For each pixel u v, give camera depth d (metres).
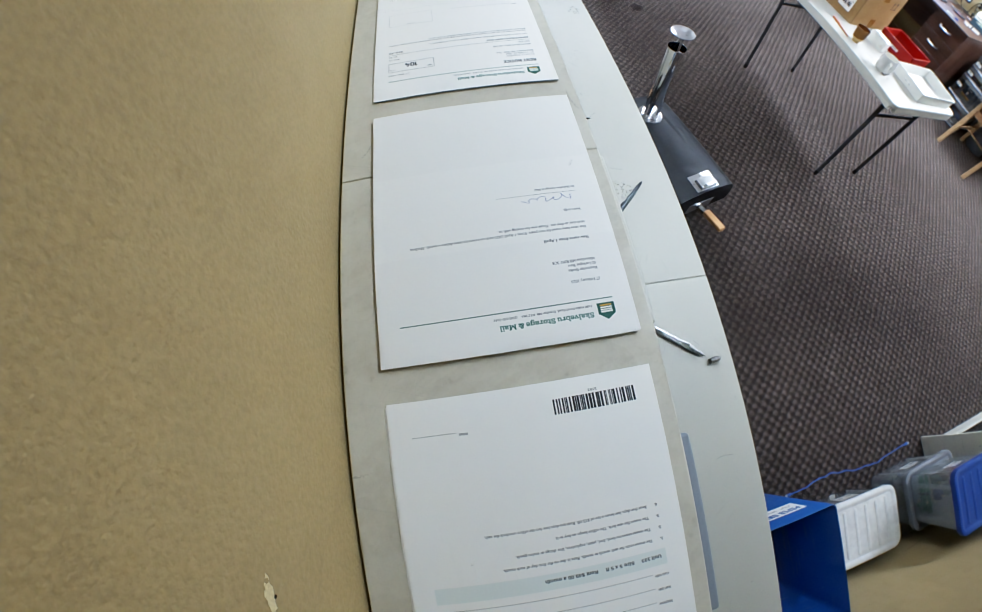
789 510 1.130
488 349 0.317
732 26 2.541
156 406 0.117
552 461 0.290
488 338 0.320
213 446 0.145
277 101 0.247
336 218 0.362
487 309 0.328
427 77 0.424
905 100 1.327
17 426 0.063
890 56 1.333
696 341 0.802
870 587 1.027
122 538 0.087
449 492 0.283
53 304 0.080
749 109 2.204
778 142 2.115
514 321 0.324
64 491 0.072
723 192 1.693
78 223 0.090
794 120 2.193
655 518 0.274
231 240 0.184
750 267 1.823
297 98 0.283
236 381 0.173
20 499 0.058
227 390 0.164
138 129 0.117
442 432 0.298
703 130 2.122
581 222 0.355
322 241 0.319
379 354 0.320
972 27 1.770
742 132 2.130
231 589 0.128
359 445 0.296
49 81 0.074
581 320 0.324
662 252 0.872
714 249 1.855
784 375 1.640
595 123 1.000
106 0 0.090
